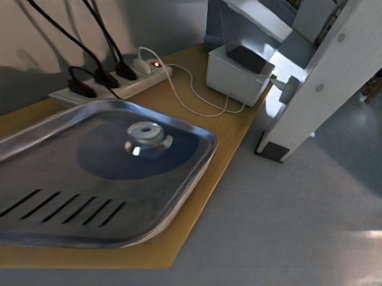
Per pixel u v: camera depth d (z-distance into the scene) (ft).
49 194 0.548
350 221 2.324
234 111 1.722
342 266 1.823
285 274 1.439
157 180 0.742
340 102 1.302
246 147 1.999
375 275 2.024
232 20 4.013
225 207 1.468
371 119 6.409
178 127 0.936
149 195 0.696
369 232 2.428
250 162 1.907
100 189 0.623
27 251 0.628
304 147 2.707
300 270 1.534
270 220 1.644
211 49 1.980
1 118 0.779
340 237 2.047
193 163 0.877
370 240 2.339
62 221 0.532
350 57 1.006
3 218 0.477
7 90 0.853
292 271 1.487
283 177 2.068
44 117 0.866
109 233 0.575
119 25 1.205
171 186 0.760
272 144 1.821
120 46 1.287
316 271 1.618
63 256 0.666
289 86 1.311
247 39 3.881
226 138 1.466
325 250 1.814
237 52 1.640
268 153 1.967
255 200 1.673
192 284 1.079
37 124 0.587
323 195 2.308
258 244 1.452
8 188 0.510
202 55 1.950
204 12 2.058
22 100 0.924
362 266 1.987
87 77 1.177
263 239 1.500
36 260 0.628
